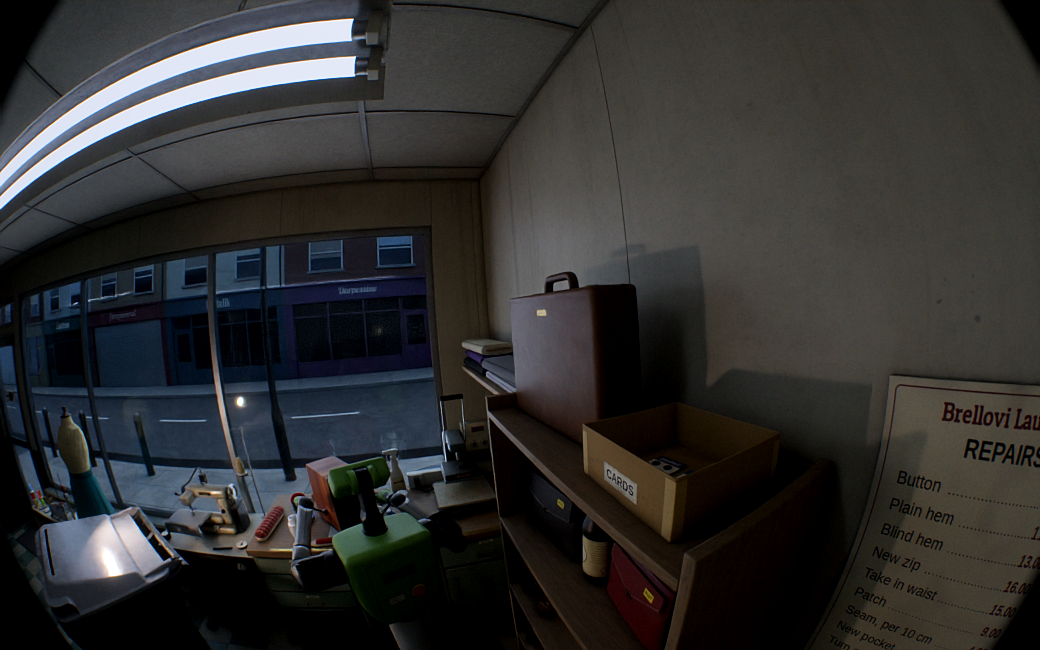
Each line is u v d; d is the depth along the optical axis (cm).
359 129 133.2
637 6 62.7
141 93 29.3
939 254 21.1
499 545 155.4
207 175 126.7
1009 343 11.3
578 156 101.1
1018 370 9.6
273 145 124.3
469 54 95.4
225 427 163.5
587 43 86.2
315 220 184.0
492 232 198.3
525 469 104.5
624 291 62.9
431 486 200.0
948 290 20.3
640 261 79.8
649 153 71.6
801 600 35.2
